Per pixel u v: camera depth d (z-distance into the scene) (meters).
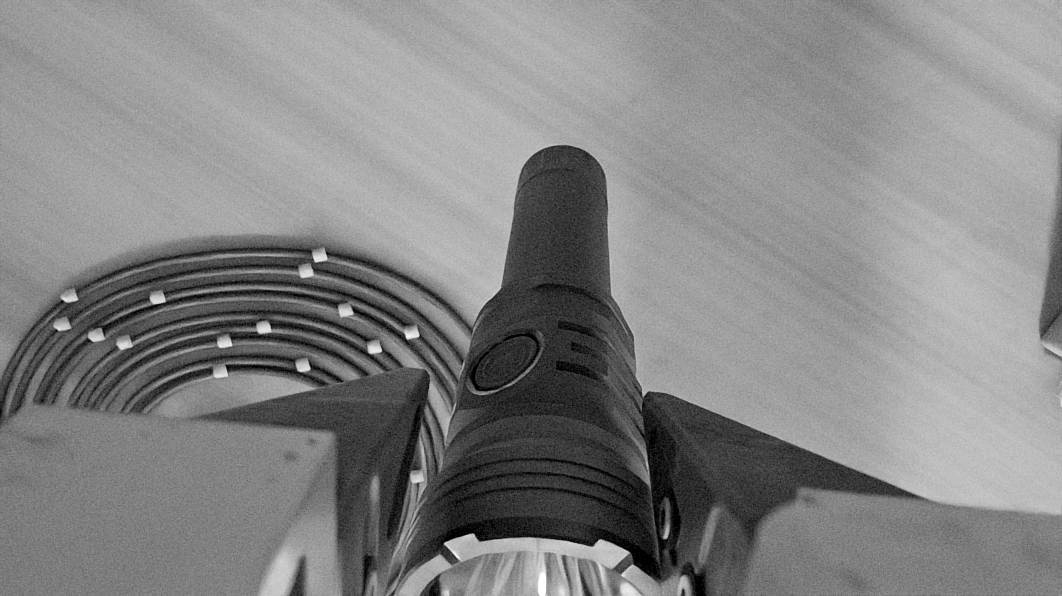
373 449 0.076
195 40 0.263
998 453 0.258
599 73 0.253
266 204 0.269
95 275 0.279
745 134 0.251
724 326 0.260
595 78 0.253
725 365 0.262
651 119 0.253
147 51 0.265
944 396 0.257
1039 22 0.239
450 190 0.263
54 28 0.267
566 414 0.114
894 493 0.079
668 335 0.263
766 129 0.250
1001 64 0.241
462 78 0.257
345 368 0.272
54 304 0.282
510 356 0.132
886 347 0.257
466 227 0.264
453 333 0.269
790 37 0.246
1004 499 0.260
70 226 0.277
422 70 0.258
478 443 0.113
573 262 0.161
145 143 0.270
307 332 0.271
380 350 0.268
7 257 0.281
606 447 0.112
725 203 0.255
